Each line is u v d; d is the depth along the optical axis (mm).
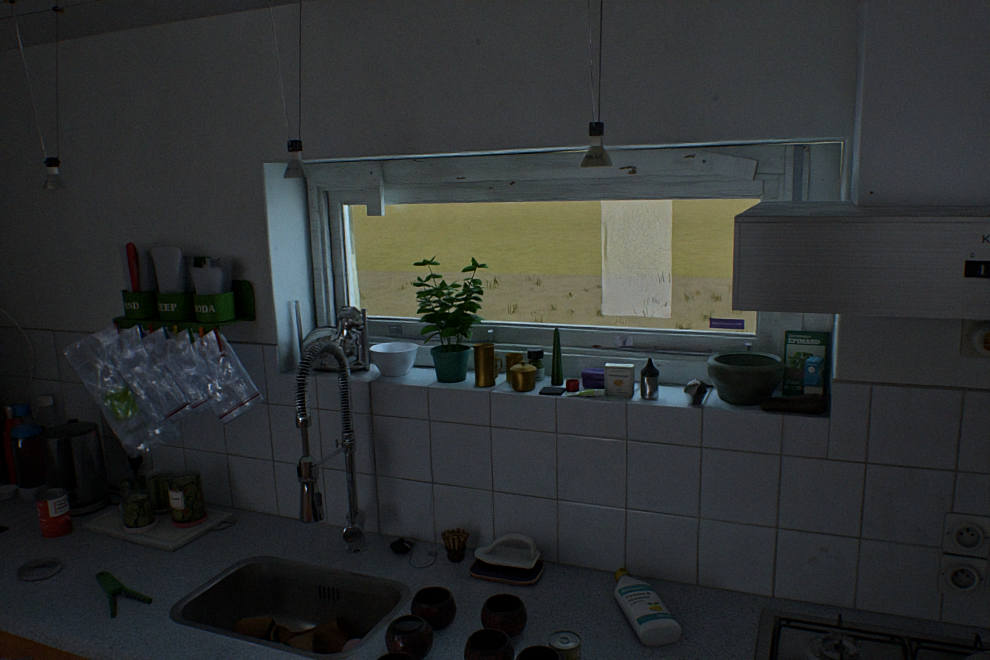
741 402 1546
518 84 1567
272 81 1787
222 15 1805
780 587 1551
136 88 1947
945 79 1086
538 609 1552
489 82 1590
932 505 1411
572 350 1818
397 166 1886
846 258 932
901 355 1392
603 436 1635
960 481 1385
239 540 1891
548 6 1514
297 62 1753
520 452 1717
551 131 1560
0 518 2043
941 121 1098
